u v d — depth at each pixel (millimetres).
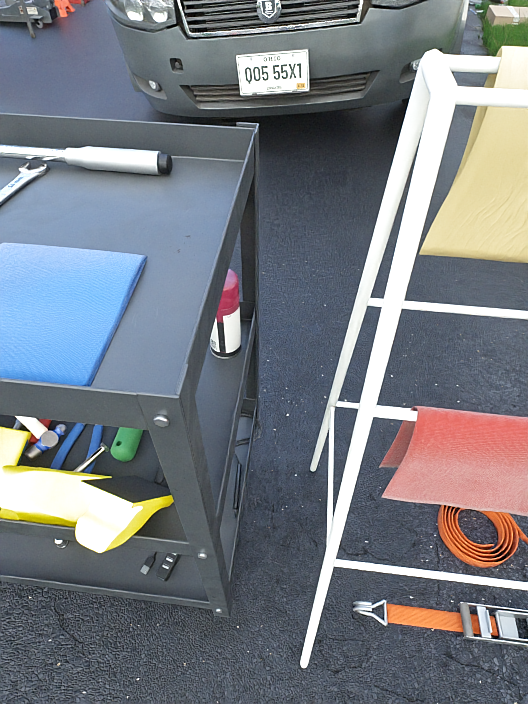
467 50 3506
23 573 844
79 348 388
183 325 414
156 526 599
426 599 976
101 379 372
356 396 1327
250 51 1901
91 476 608
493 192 354
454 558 1032
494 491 490
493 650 916
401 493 519
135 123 600
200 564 592
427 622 945
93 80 2989
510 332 1507
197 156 625
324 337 1482
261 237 1846
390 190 398
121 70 3121
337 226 1904
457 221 376
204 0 1819
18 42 3507
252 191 659
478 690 872
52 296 425
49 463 657
